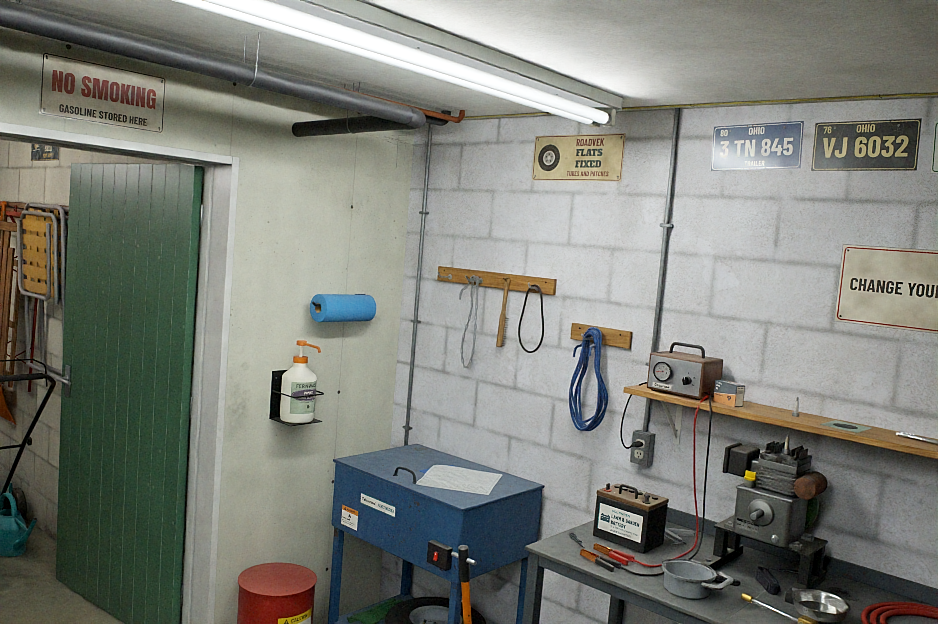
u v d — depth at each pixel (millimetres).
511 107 3035
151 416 3290
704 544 2599
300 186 3231
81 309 3609
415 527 2943
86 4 2001
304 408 3189
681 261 2777
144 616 3355
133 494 3383
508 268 3297
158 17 2083
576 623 3077
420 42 1970
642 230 2879
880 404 2346
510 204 3289
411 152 3668
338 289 3441
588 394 3038
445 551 2800
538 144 3189
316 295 3264
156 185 3241
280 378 3258
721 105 2646
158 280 3243
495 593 3352
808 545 2289
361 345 3577
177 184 3155
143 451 3330
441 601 3340
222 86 2920
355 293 3515
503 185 3313
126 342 3391
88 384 3584
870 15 1586
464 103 3033
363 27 1869
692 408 2752
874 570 2343
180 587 3255
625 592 2237
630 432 2916
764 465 2311
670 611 2143
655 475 2848
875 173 2351
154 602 3307
